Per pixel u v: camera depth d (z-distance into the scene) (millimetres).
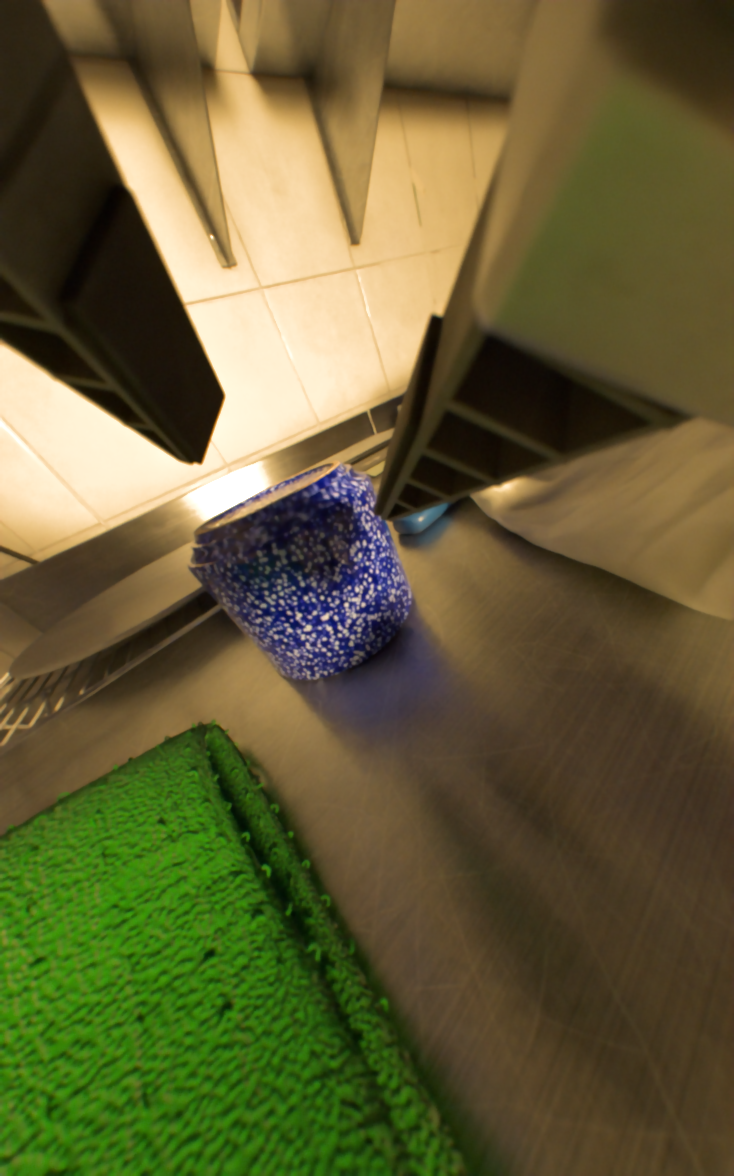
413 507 59
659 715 69
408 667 110
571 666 87
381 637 121
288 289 458
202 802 66
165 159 350
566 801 63
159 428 51
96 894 55
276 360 475
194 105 294
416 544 195
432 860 63
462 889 58
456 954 52
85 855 58
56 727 179
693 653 77
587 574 114
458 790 72
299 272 461
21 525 360
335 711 107
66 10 269
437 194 560
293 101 404
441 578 151
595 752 68
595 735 70
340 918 61
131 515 419
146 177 345
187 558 304
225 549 92
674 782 59
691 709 67
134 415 51
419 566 170
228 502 449
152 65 305
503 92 571
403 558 186
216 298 412
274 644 113
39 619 360
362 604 111
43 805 125
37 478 357
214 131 367
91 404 367
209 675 160
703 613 84
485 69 508
